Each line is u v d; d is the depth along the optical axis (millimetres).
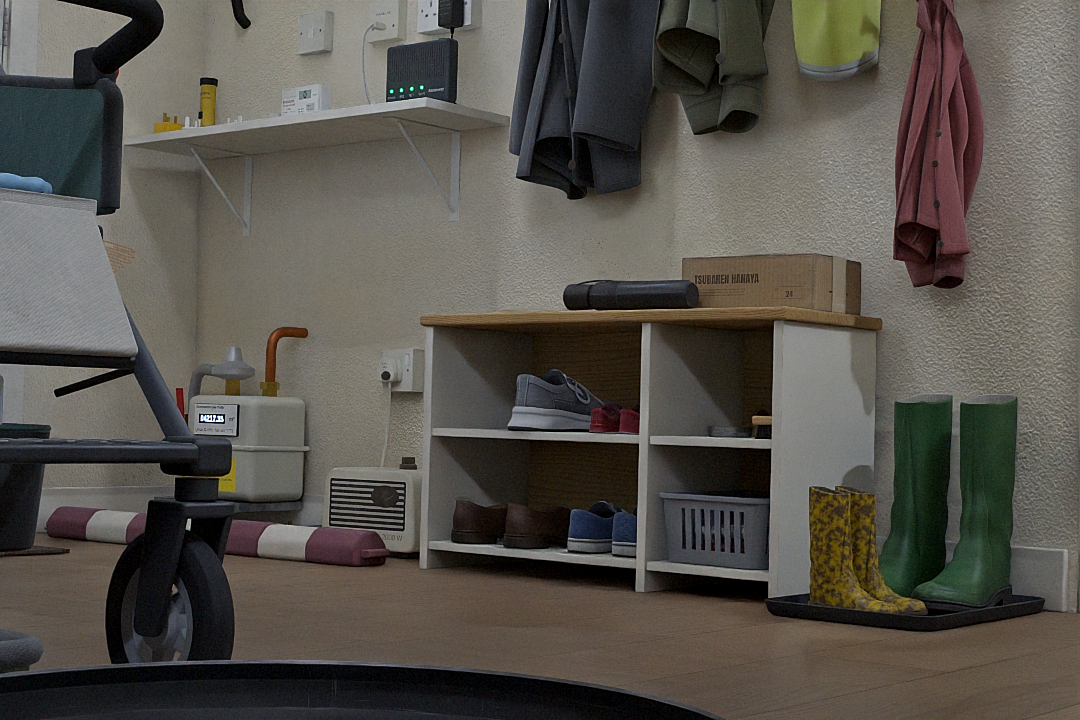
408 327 3511
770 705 1672
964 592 2453
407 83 3342
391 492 3230
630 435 2757
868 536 2447
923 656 2057
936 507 2642
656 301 2755
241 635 2078
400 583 2758
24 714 470
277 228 3781
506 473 3190
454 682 498
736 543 2632
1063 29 2648
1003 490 2565
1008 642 2214
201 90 3852
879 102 2846
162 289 3872
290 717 497
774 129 2973
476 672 493
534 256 3306
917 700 1727
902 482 2631
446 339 3065
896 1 2835
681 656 2000
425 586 2721
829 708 1664
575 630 2215
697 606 2539
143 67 3834
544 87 3077
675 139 3107
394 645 2027
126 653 1535
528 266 3314
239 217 3823
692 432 2825
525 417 2895
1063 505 2611
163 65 3877
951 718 1626
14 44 3566
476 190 3410
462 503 2988
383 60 3595
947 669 1953
